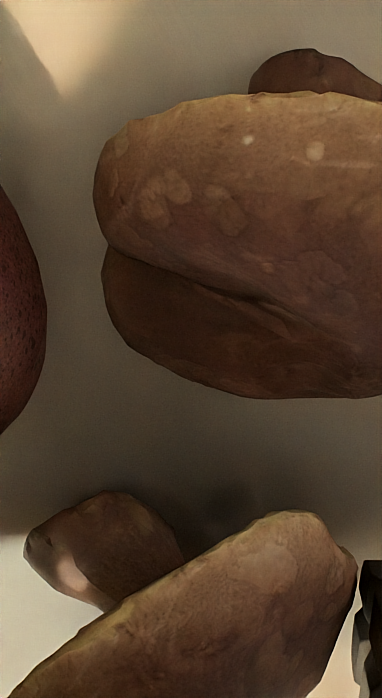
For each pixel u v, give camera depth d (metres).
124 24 0.163
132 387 0.178
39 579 0.186
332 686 0.196
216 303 0.150
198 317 0.151
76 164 0.168
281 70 0.154
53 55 0.164
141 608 0.140
